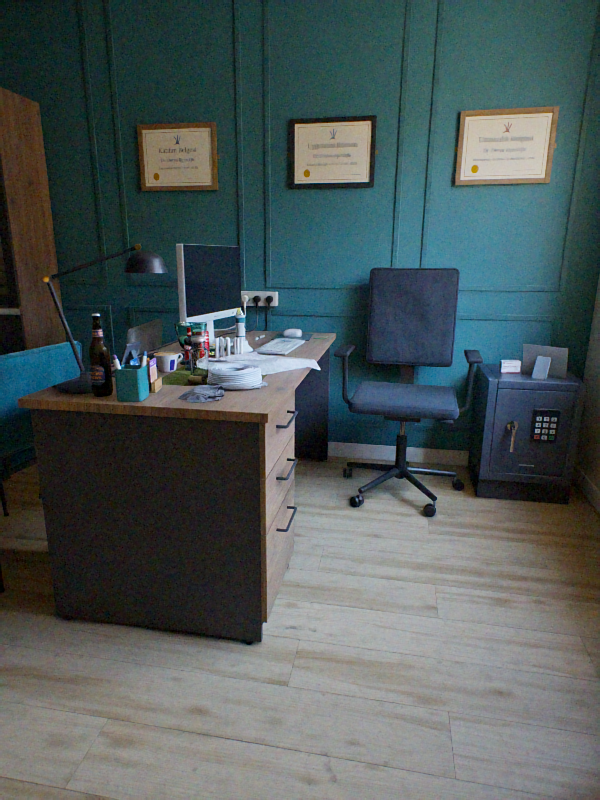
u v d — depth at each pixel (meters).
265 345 2.390
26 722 1.370
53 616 1.768
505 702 1.437
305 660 1.579
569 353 2.799
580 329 2.759
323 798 1.181
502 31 2.493
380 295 2.776
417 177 2.717
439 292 2.699
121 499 1.594
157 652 1.608
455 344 2.894
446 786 1.210
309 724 1.365
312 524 2.378
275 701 1.434
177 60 2.788
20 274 2.886
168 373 1.903
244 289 3.034
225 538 1.562
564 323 2.766
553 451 2.522
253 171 2.859
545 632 1.705
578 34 2.443
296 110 2.742
